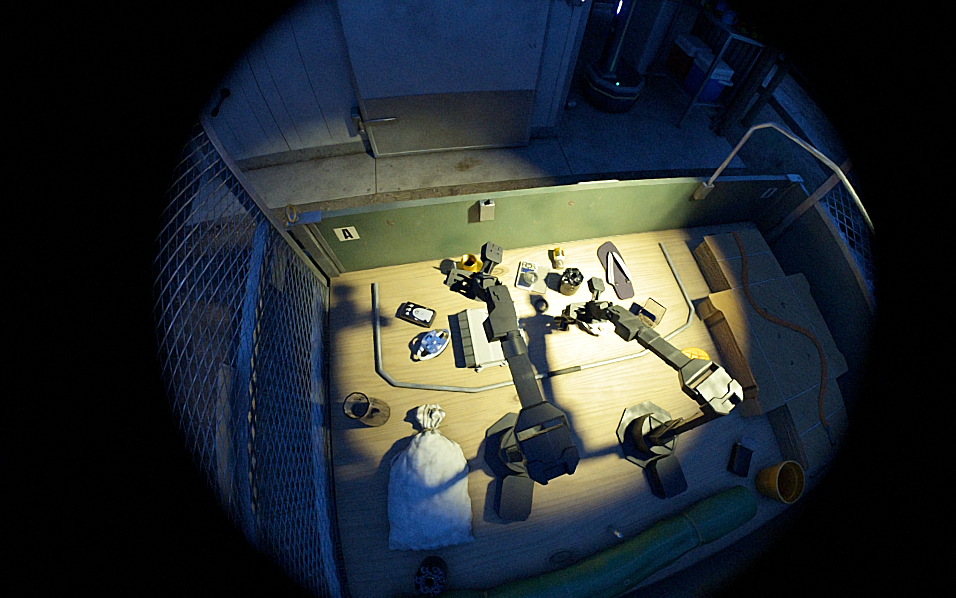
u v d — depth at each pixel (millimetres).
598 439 985
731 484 954
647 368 1105
